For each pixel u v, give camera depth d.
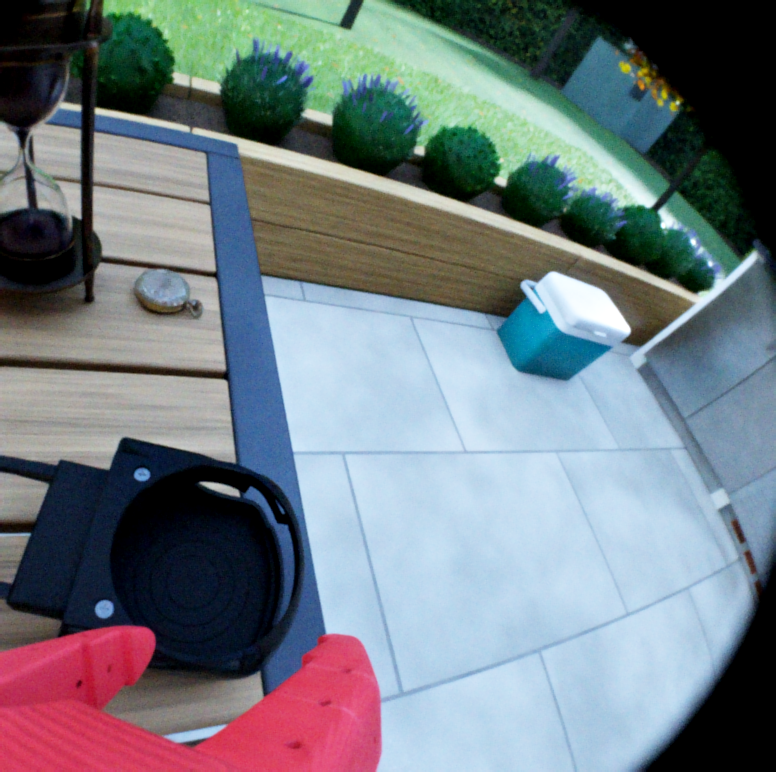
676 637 1.264
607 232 1.758
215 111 1.309
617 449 1.713
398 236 1.451
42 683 0.061
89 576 0.133
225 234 0.339
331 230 1.383
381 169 1.382
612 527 1.434
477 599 1.089
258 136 1.235
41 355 0.226
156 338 0.260
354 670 0.060
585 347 1.631
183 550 0.196
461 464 1.332
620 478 1.609
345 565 1.015
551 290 1.573
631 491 1.592
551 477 1.455
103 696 0.073
